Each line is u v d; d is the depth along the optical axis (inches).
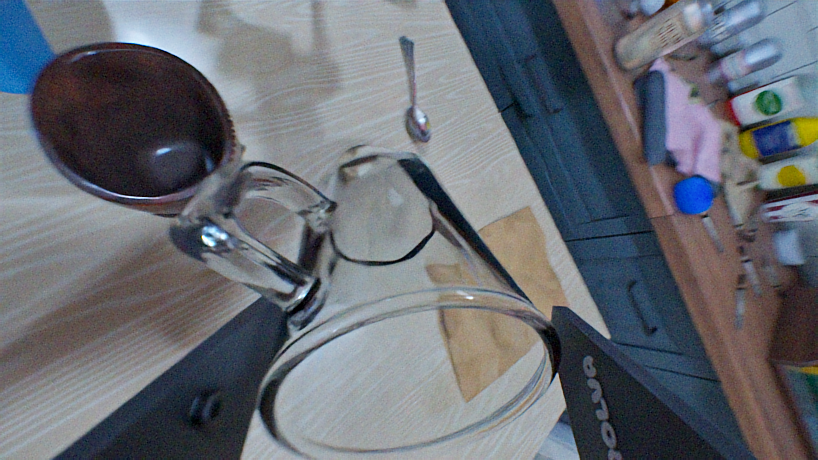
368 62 15.34
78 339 9.07
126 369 9.45
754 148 32.20
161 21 11.35
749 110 31.24
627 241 27.37
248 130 12.19
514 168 19.23
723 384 25.80
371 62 15.42
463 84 18.25
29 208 9.01
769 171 32.13
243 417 2.93
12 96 9.20
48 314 8.86
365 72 15.16
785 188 34.41
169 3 11.56
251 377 3.05
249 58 12.64
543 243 18.79
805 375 26.55
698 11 18.46
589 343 2.88
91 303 9.31
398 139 15.47
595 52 22.17
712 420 29.16
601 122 24.70
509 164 19.06
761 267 30.53
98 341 9.26
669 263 24.75
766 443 25.33
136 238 10.05
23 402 8.39
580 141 26.83
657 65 25.01
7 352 8.39
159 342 9.92
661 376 30.82
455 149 17.16
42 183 9.22
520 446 16.11
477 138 18.10
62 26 9.99
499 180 18.43
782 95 29.24
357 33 15.30
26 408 8.39
